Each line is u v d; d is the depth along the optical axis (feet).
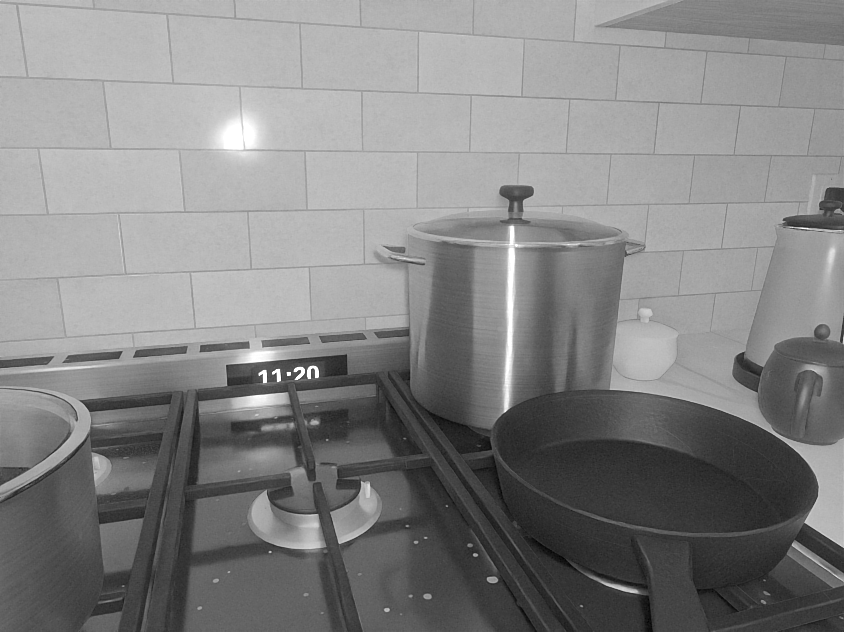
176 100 2.411
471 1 2.648
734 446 1.766
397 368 2.686
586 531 1.309
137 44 2.326
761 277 3.497
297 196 2.636
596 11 2.808
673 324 3.396
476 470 2.047
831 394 2.012
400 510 1.814
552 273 1.890
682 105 3.074
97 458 1.998
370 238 2.775
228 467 2.052
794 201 3.432
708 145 3.177
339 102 2.591
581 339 1.991
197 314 2.635
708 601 1.454
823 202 2.460
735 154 3.239
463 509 1.630
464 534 1.702
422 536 1.692
